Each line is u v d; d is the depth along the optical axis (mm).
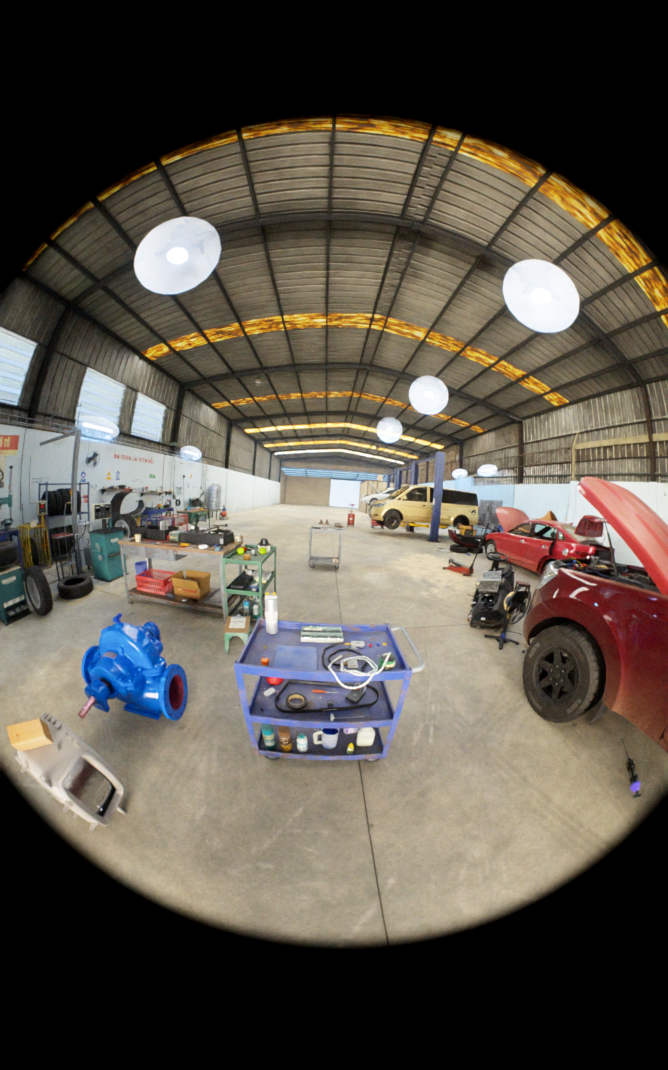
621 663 652
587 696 805
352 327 5881
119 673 854
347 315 5270
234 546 2681
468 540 7646
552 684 1171
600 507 1057
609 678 704
